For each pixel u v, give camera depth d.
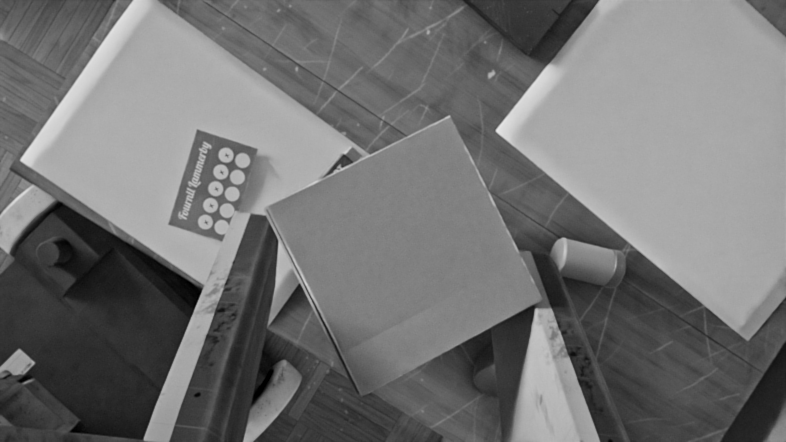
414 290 0.107
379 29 0.530
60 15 1.201
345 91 0.531
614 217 0.556
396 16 0.531
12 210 1.024
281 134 0.529
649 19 0.547
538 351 0.105
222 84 0.522
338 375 1.285
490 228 0.109
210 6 0.519
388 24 0.531
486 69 0.540
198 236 0.527
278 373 1.129
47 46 1.203
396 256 0.107
